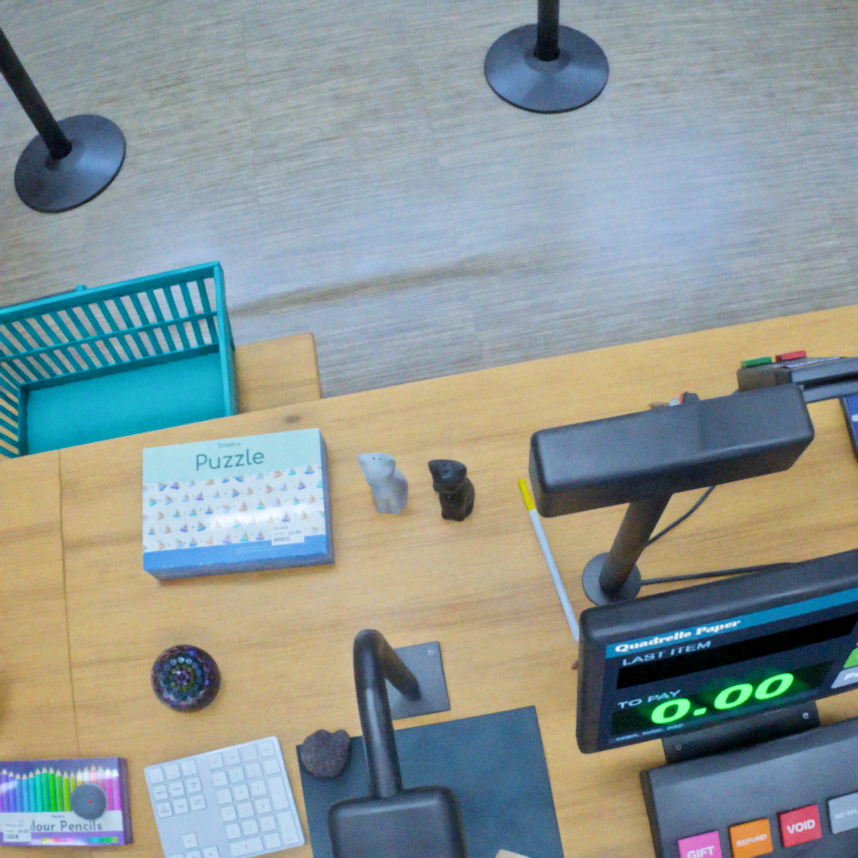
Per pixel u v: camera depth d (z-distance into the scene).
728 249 2.198
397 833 0.604
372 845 0.602
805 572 0.634
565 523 1.036
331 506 1.061
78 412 1.445
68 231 2.350
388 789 0.620
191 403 1.437
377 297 2.208
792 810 0.855
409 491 1.061
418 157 2.351
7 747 0.978
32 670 1.010
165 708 0.987
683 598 0.635
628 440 0.616
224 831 0.925
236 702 0.986
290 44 2.535
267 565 1.017
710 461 0.613
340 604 1.019
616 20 2.495
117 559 1.053
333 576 1.031
